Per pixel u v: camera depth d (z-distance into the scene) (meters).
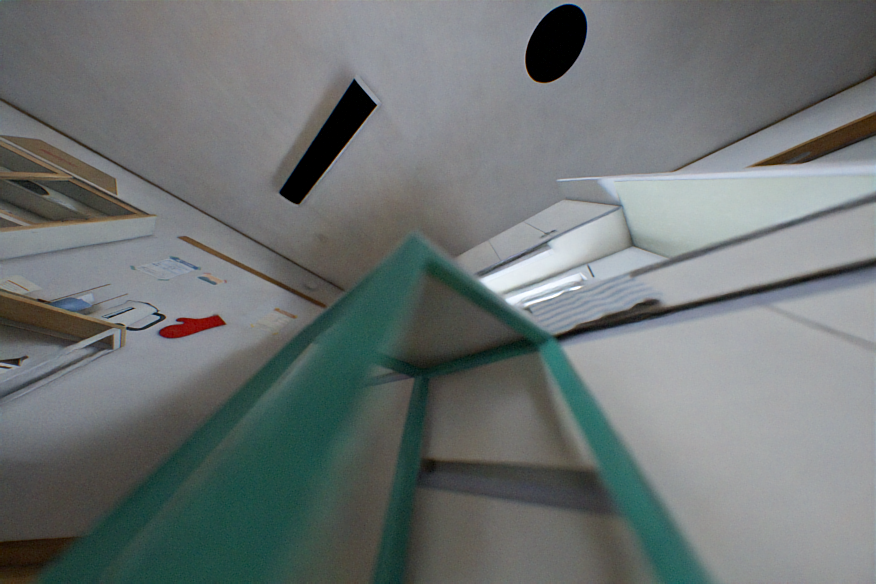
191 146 1.492
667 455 0.229
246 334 1.563
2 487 0.738
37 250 1.072
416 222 1.826
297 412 0.053
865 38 0.949
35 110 1.393
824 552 0.153
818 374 0.213
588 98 1.161
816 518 0.163
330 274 2.420
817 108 1.075
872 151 0.842
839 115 0.958
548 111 1.214
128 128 1.434
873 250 0.260
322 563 0.352
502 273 1.218
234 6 1.008
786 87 1.078
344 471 0.051
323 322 0.346
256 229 2.006
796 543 0.160
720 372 0.255
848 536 0.152
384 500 0.374
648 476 0.225
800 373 0.220
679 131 1.240
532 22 0.981
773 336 0.252
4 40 1.152
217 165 1.579
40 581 0.143
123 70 1.211
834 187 0.363
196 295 1.484
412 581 0.269
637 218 0.884
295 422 0.051
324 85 1.198
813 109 1.086
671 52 1.019
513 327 0.316
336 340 0.075
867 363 0.202
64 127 1.457
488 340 0.405
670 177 0.620
